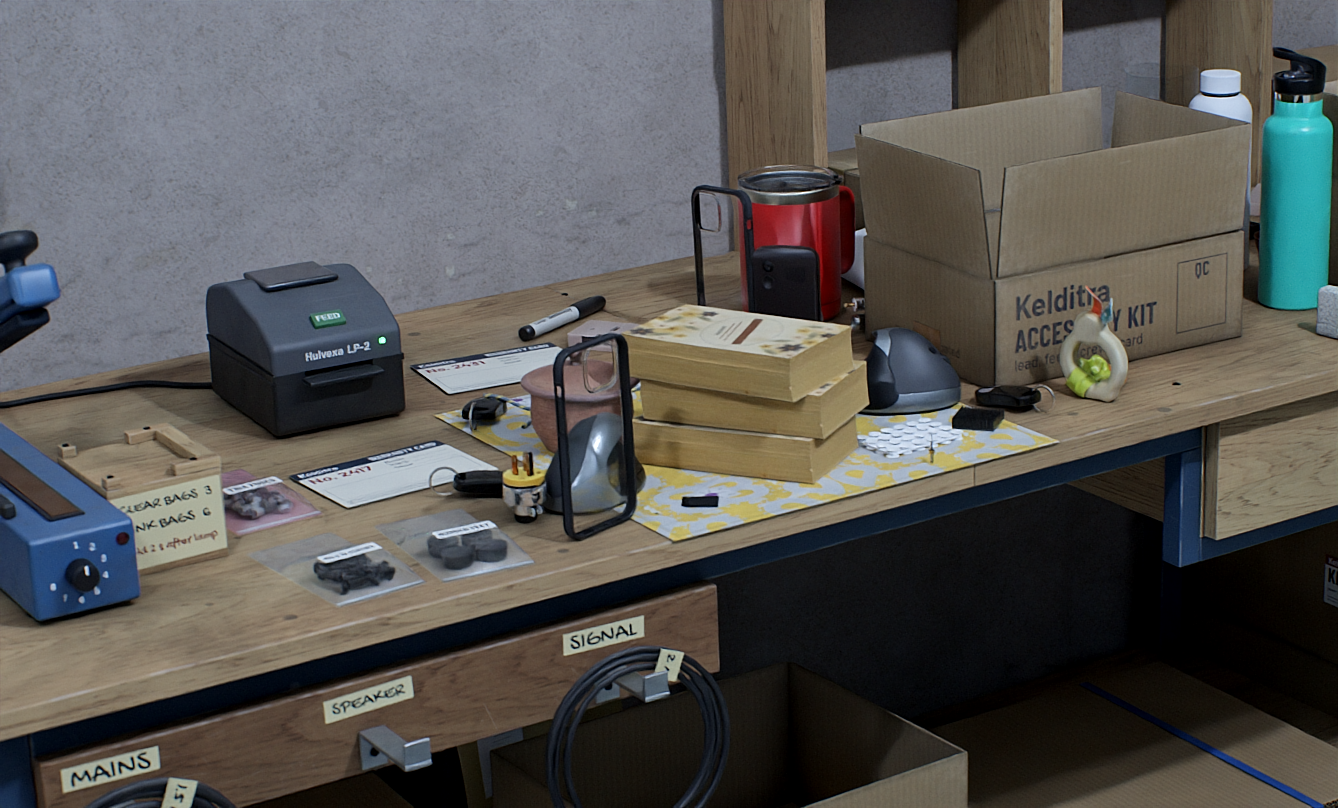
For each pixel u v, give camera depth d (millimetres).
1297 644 3588
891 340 2613
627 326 2876
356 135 2946
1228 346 2785
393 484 2465
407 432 2615
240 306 2622
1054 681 3607
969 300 2673
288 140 2905
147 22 2788
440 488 2459
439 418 2649
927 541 3521
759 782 3004
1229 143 2728
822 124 3040
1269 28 3370
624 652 2280
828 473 2455
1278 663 3628
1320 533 3509
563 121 3081
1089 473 2610
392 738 2201
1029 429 2557
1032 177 2611
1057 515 3633
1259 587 3631
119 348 2857
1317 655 3558
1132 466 2780
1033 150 2903
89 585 2161
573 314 2945
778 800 3026
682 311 2531
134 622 2178
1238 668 3696
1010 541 3599
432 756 3190
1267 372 2697
